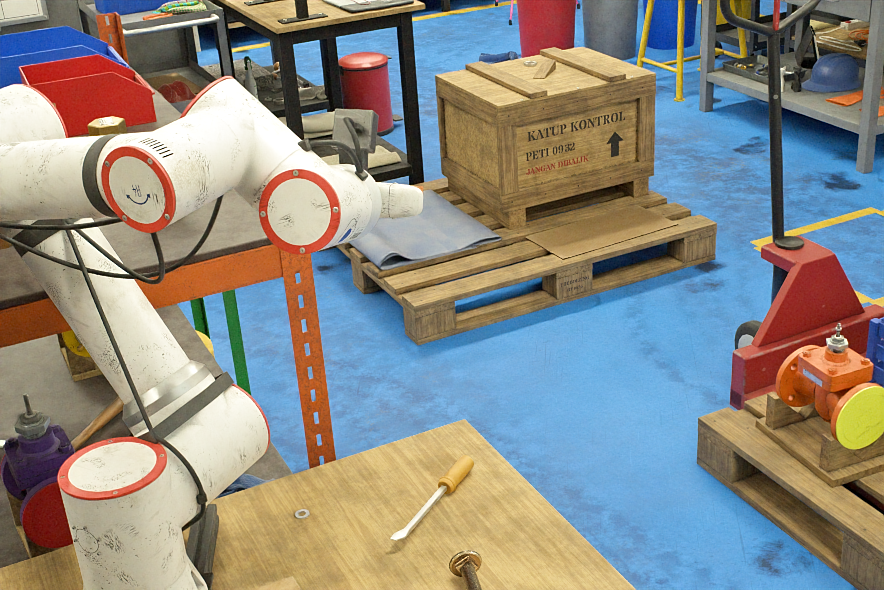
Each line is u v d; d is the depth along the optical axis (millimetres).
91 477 1253
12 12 4988
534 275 3893
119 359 1298
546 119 4153
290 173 1073
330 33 4385
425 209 4424
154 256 1525
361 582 1451
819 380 2755
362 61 5601
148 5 4843
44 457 1780
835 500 2688
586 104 4183
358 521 1563
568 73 4335
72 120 2008
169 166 996
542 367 3610
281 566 1488
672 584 2678
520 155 4160
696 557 2758
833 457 2734
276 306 4109
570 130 4217
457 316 3907
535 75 4309
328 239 1074
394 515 1570
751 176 4967
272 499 1620
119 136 1053
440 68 6834
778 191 3286
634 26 6710
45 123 1348
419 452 1703
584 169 4310
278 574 1474
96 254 1345
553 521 1538
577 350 3694
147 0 4833
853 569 2618
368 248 4061
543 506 1569
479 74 4378
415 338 3787
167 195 997
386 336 3856
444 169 4563
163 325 1385
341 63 5635
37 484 1758
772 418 2914
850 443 2743
